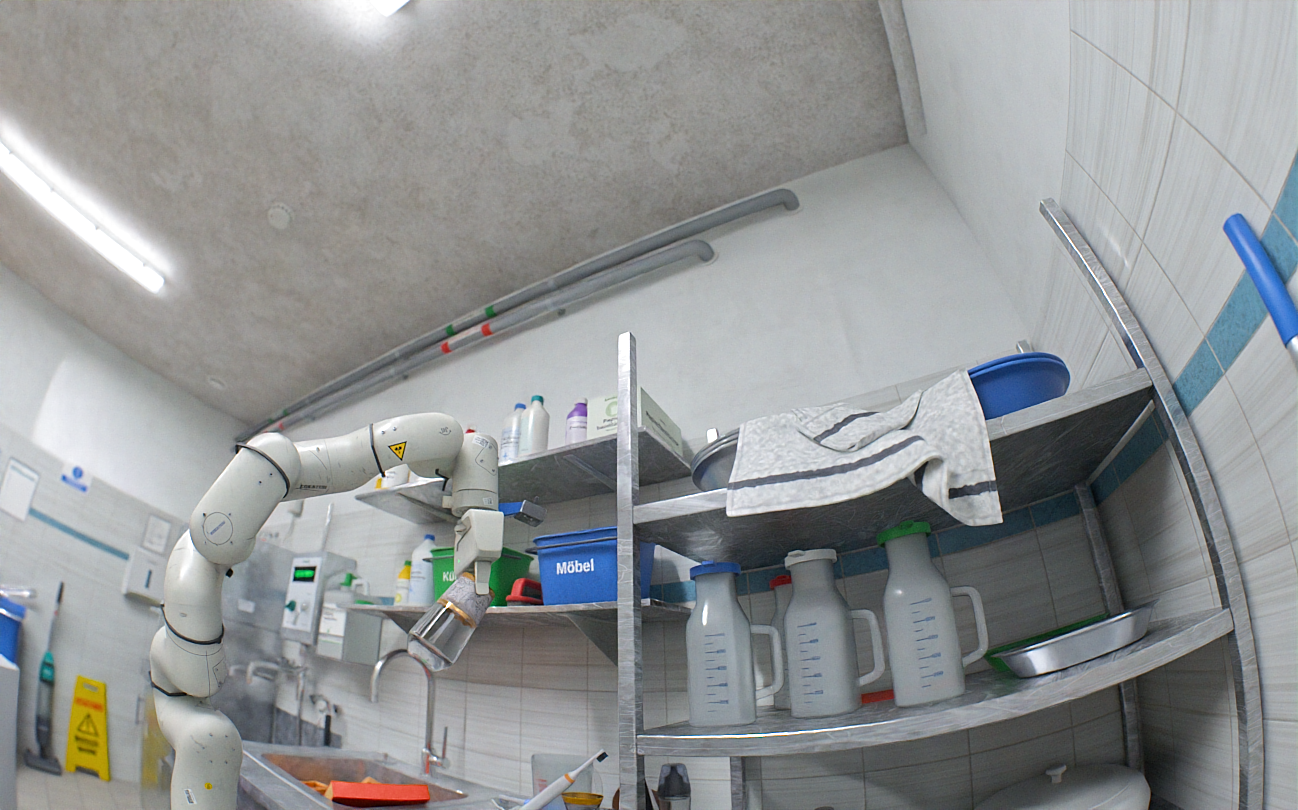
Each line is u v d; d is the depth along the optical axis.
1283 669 0.162
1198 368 0.355
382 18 1.032
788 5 1.062
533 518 0.790
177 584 0.434
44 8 0.559
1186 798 0.255
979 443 0.513
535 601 1.040
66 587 1.443
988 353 0.981
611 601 0.838
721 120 1.374
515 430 1.314
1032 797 0.407
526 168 1.502
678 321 1.479
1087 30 0.348
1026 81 0.560
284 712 1.418
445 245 1.755
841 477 0.575
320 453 0.625
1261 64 0.134
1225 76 0.182
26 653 1.041
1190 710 0.322
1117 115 0.373
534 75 1.236
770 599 0.960
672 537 0.759
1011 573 0.746
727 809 0.754
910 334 1.104
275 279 1.821
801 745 0.444
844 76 1.227
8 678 0.447
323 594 1.465
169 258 1.627
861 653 0.817
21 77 0.694
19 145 0.903
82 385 1.865
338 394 2.192
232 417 2.861
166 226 1.482
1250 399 0.264
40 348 1.609
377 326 2.125
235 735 0.403
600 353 1.567
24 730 0.799
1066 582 0.678
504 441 1.303
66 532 1.554
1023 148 0.673
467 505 0.732
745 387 1.259
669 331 1.476
